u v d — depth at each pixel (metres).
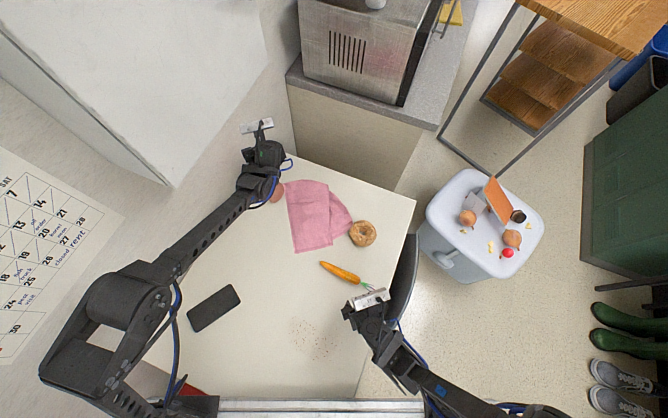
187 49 0.419
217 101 0.526
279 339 0.832
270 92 1.016
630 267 1.581
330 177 1.065
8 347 0.479
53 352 0.334
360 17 0.774
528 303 1.607
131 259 0.674
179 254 0.458
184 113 0.460
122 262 0.651
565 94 1.945
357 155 1.323
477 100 2.247
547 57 1.775
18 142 0.392
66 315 0.563
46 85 0.314
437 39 1.166
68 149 0.456
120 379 0.346
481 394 1.419
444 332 1.535
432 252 1.623
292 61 1.091
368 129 1.138
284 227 0.978
